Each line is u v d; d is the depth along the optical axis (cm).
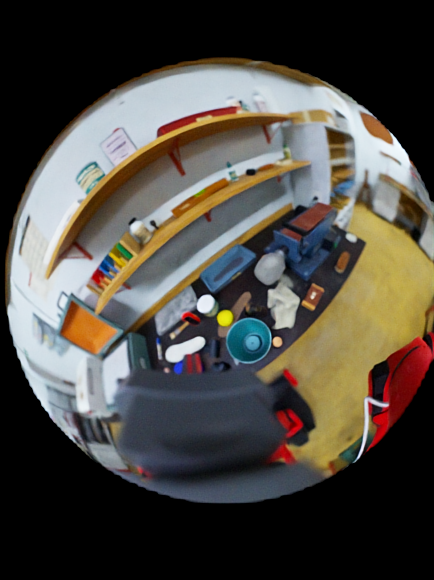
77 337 47.2
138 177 37.2
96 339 58.1
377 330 68.0
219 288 70.1
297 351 103.8
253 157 54.1
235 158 51.2
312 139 34.7
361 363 63.1
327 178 49.1
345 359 75.4
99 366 59.6
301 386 82.2
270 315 53.3
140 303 76.1
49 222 17.4
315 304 44.7
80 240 35.2
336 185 72.1
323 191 59.0
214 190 48.5
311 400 69.3
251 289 64.5
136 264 40.6
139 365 51.3
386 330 60.3
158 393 5.0
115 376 46.5
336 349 85.7
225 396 5.9
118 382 5.4
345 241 54.4
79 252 37.4
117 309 67.9
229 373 8.1
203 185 54.8
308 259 57.6
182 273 81.3
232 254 83.8
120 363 50.9
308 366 90.6
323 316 109.9
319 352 93.0
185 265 79.0
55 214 18.7
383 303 75.2
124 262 40.7
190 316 57.4
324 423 47.1
